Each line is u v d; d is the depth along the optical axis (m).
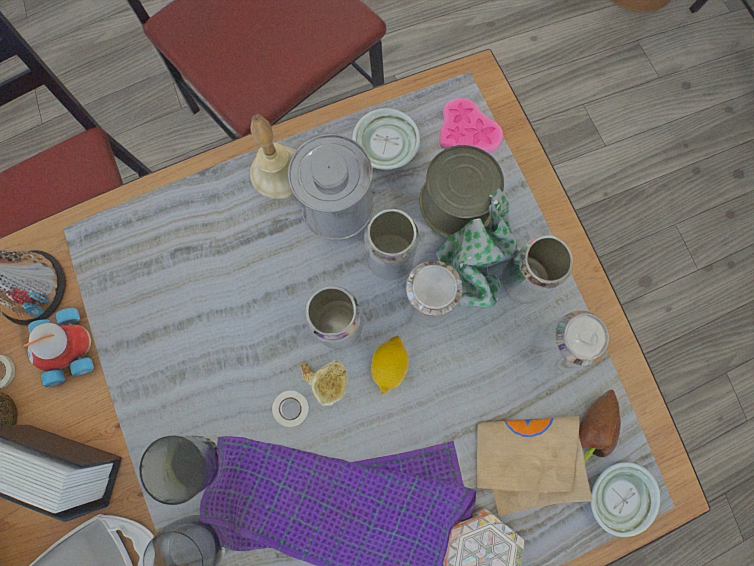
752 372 1.485
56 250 0.776
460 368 0.744
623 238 1.563
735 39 1.709
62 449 0.653
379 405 0.734
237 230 0.781
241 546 0.688
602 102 1.651
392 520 0.695
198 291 0.763
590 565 0.692
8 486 0.591
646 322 1.514
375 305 0.760
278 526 0.695
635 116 1.642
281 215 0.786
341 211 0.670
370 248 0.662
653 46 1.696
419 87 0.828
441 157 0.720
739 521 1.401
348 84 1.657
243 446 0.716
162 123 1.631
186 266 0.771
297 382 0.739
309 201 0.668
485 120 0.803
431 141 0.809
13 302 0.696
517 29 1.701
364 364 0.744
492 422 0.717
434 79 0.831
